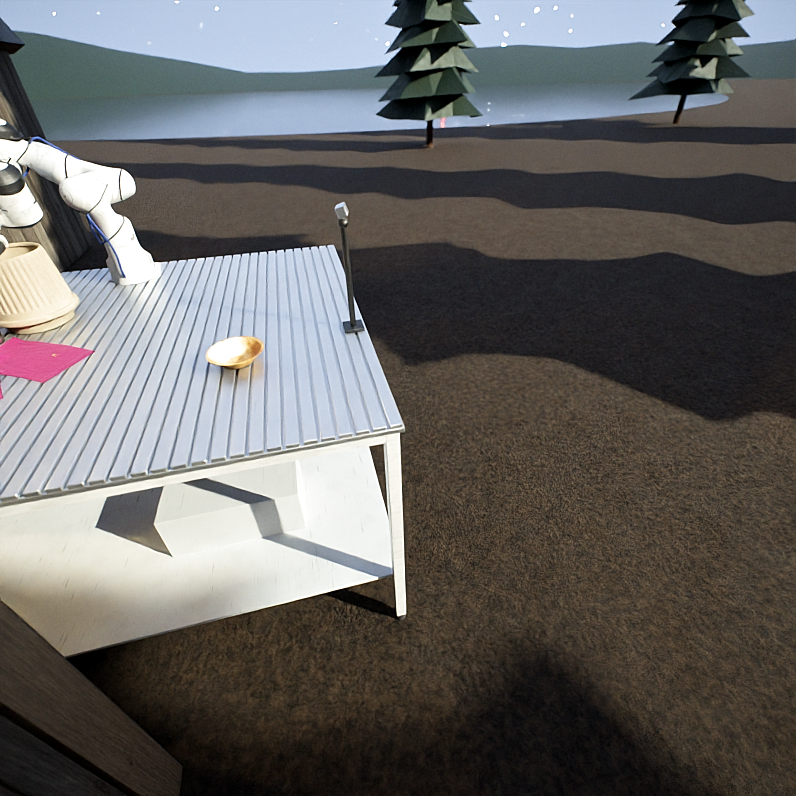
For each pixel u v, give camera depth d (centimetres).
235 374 113.7
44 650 73.1
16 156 146.3
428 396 250.4
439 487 194.9
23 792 64.4
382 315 336.9
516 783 113.1
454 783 113.4
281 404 103.7
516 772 114.9
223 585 134.3
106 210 149.5
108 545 146.9
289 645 142.0
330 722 124.7
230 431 96.2
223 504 137.7
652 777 113.4
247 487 143.2
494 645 140.5
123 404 103.2
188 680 134.4
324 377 112.7
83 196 142.0
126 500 162.6
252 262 181.8
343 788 113.1
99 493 86.7
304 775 115.4
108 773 84.4
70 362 119.1
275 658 138.9
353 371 114.7
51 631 124.1
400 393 253.4
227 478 146.6
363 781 114.1
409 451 214.1
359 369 113.2
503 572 161.0
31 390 108.9
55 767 71.3
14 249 134.8
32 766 66.7
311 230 530.5
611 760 116.4
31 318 129.4
